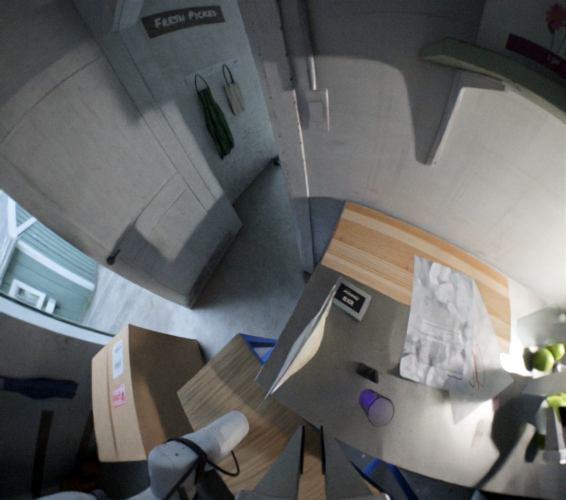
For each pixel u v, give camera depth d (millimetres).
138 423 390
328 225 766
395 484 385
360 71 218
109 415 398
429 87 155
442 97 150
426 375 233
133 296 1898
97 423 364
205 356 1241
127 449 305
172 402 664
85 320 2092
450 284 304
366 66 202
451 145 202
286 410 361
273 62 281
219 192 1456
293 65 277
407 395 230
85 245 529
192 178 1113
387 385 259
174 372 845
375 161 383
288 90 338
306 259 1219
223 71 1148
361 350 319
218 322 1385
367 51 174
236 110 1552
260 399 392
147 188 823
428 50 76
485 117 105
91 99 294
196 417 381
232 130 1700
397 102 225
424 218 396
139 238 871
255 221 1907
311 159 520
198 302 1546
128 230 787
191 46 772
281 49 243
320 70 261
